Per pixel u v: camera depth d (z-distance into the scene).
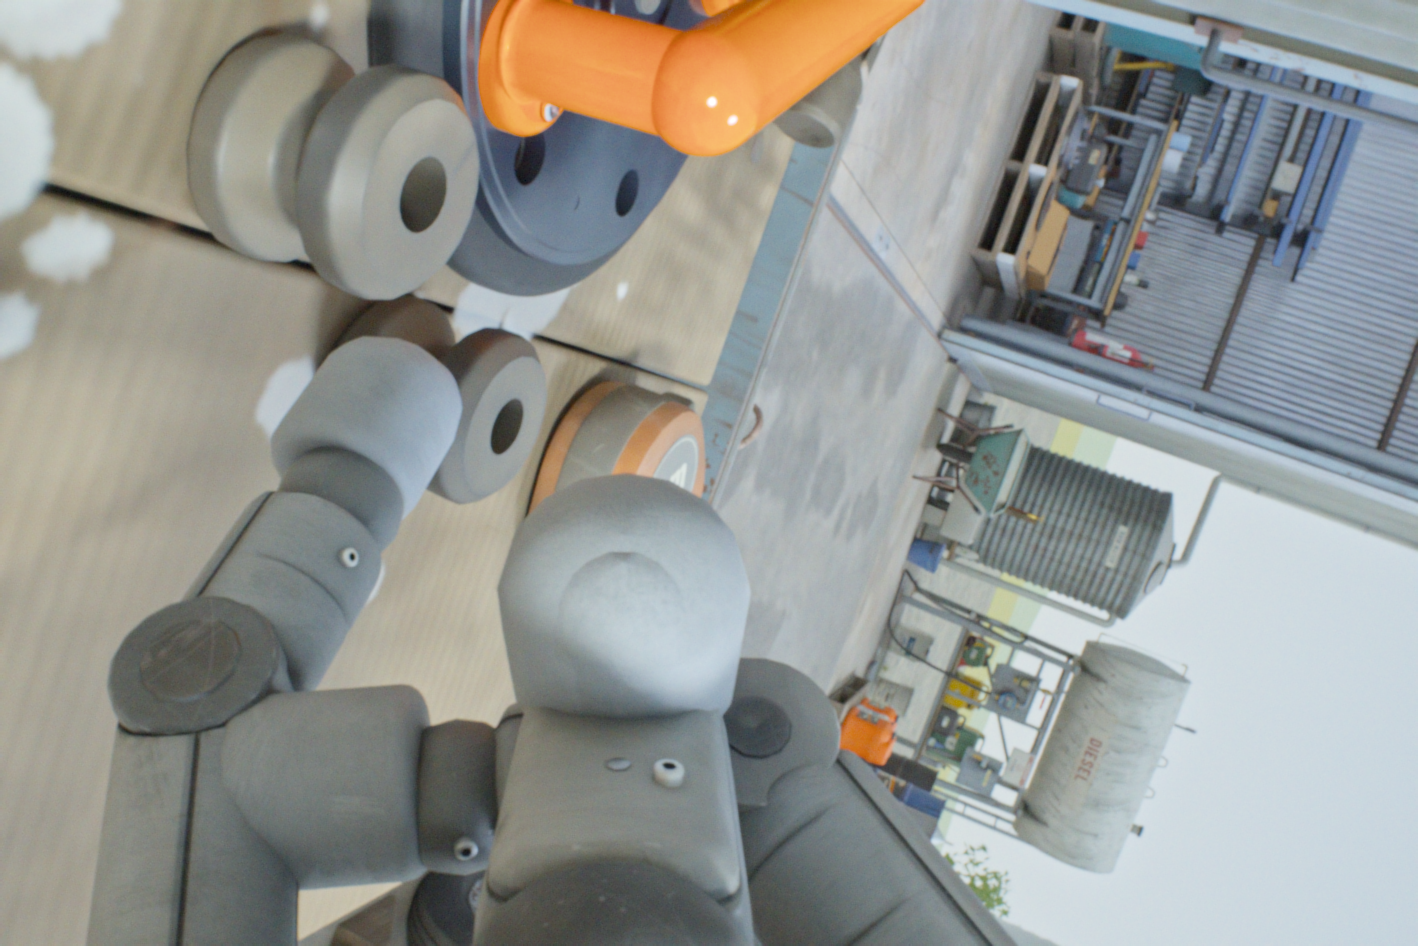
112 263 0.194
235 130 0.193
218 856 0.125
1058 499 9.621
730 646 0.108
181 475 0.229
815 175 1.510
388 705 0.138
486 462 0.261
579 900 0.078
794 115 0.453
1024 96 6.685
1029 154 6.716
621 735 0.103
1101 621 9.856
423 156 0.199
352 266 0.195
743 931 0.089
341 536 0.160
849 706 8.248
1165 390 7.034
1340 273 10.142
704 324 0.482
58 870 0.234
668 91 0.225
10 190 0.171
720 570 0.106
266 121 0.195
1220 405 6.931
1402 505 6.365
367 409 0.172
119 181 0.190
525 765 0.101
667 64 0.225
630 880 0.081
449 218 0.213
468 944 2.380
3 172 0.168
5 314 0.178
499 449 0.268
